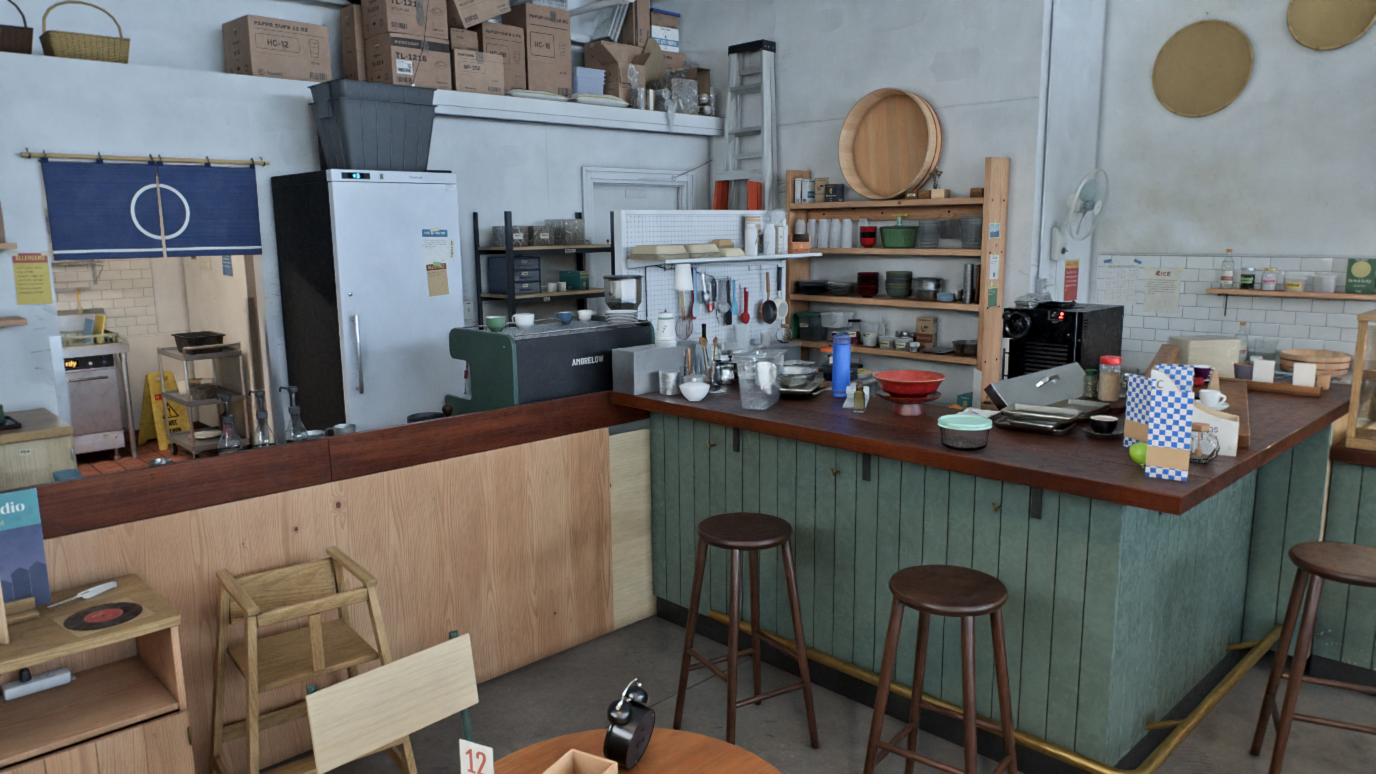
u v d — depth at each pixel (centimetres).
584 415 383.6
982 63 568.7
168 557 279.5
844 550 339.7
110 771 234.7
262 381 710.6
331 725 195.3
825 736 322.2
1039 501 282.1
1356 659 346.3
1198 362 401.6
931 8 588.3
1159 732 312.5
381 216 475.3
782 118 684.5
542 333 378.8
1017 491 287.7
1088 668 278.5
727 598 387.5
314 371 501.0
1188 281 579.1
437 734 326.5
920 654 277.2
